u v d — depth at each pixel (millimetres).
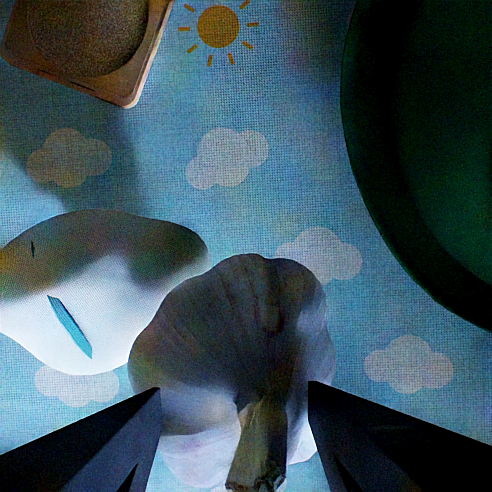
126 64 240
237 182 247
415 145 220
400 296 246
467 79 184
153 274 189
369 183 238
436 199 221
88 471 63
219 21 244
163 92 246
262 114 245
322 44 243
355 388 250
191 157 247
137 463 86
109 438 72
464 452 61
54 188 252
